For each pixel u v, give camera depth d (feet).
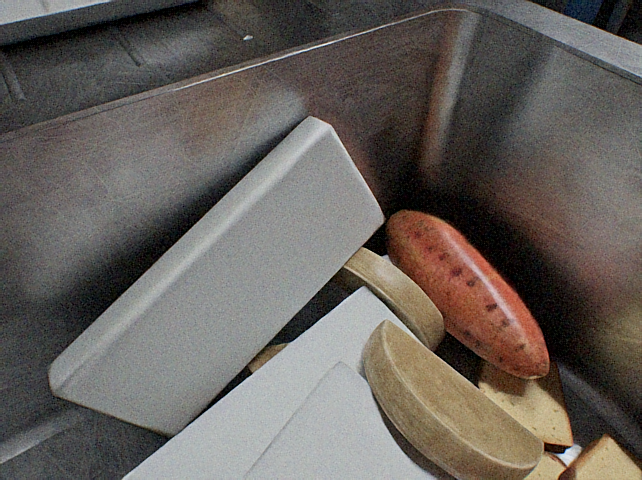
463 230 1.507
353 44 1.047
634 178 0.965
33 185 0.834
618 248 1.062
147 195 0.986
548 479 1.102
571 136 1.047
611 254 1.083
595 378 1.284
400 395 0.944
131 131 0.876
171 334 1.046
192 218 1.098
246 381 1.064
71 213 0.912
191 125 0.941
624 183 0.987
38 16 0.941
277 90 1.008
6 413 1.151
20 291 0.956
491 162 1.283
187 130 0.943
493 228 1.384
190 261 0.992
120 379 1.021
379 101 1.213
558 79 1.017
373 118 1.242
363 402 0.992
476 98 1.235
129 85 0.862
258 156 1.095
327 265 1.242
